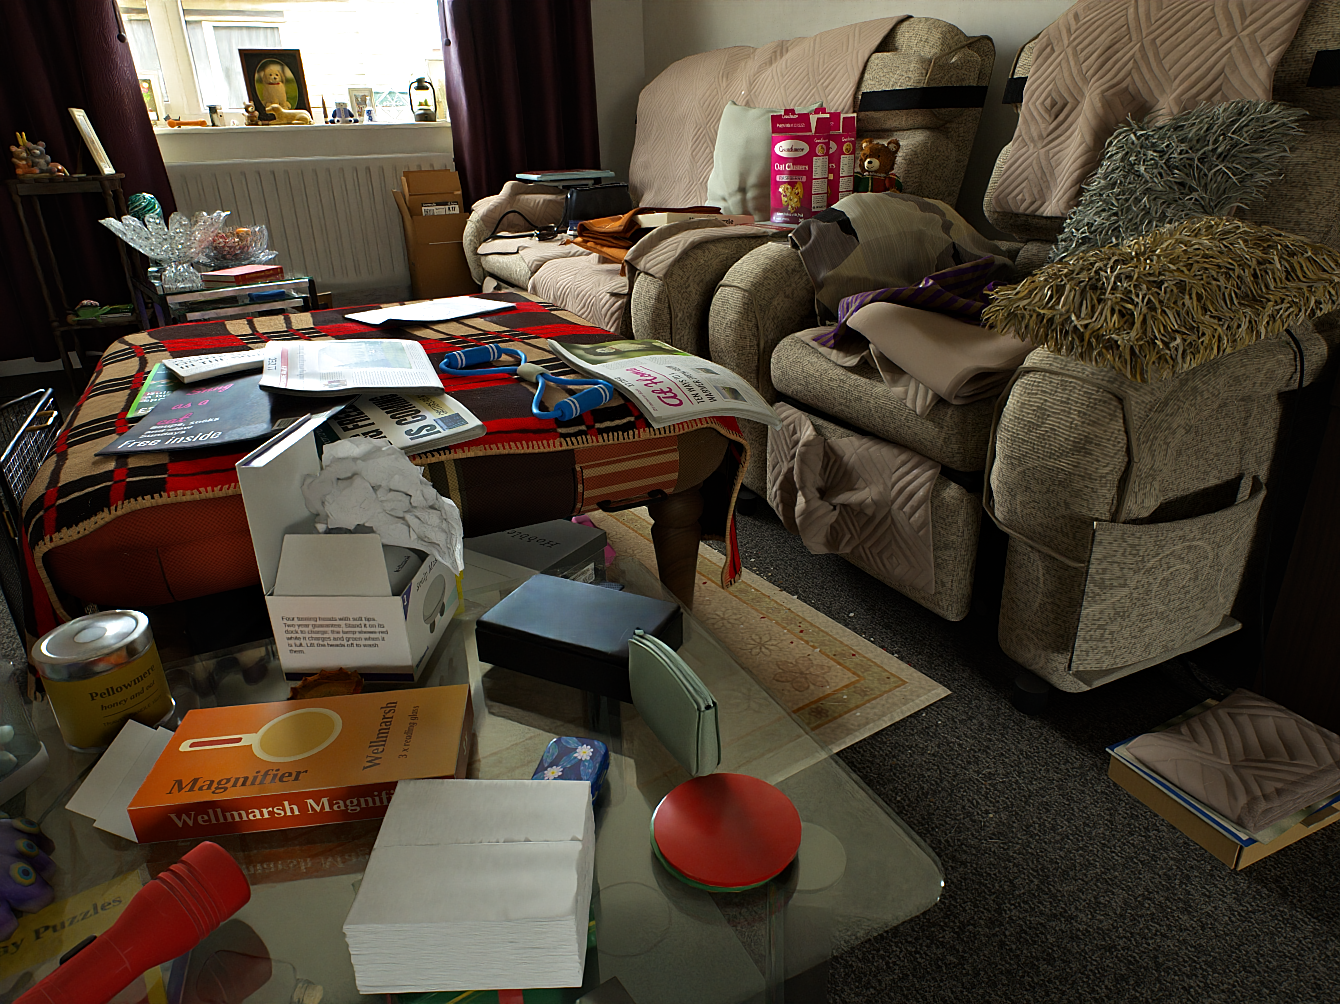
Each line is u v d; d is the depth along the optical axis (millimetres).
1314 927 929
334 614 689
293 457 729
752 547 1813
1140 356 915
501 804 503
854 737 1232
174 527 947
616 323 2156
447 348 1492
